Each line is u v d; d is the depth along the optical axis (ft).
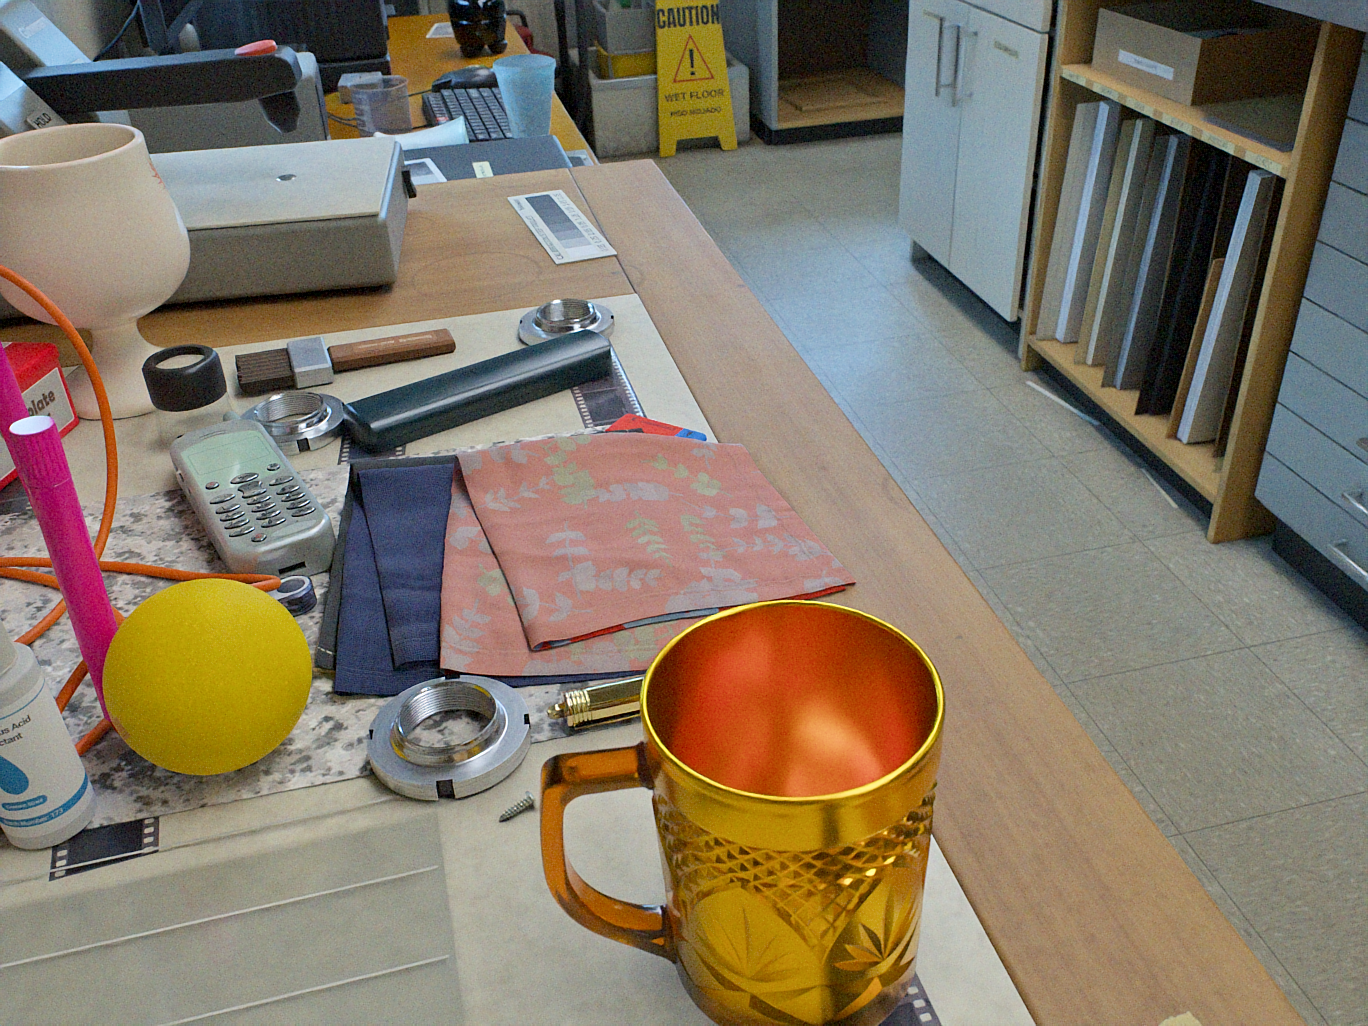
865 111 13.824
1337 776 5.409
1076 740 1.476
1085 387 8.026
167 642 1.353
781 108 14.068
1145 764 5.514
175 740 1.356
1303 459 6.234
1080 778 1.423
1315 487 6.201
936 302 9.956
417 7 10.701
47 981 1.243
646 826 1.388
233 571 1.779
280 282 2.691
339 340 2.551
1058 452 7.866
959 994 1.190
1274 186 6.315
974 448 7.950
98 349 2.309
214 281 2.670
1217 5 7.633
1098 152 7.724
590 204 3.225
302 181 2.850
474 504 1.872
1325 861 5.015
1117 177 7.470
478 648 1.616
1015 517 7.249
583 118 13.482
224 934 1.284
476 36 6.905
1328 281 5.862
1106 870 1.309
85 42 6.211
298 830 1.403
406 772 1.432
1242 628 6.299
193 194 2.798
